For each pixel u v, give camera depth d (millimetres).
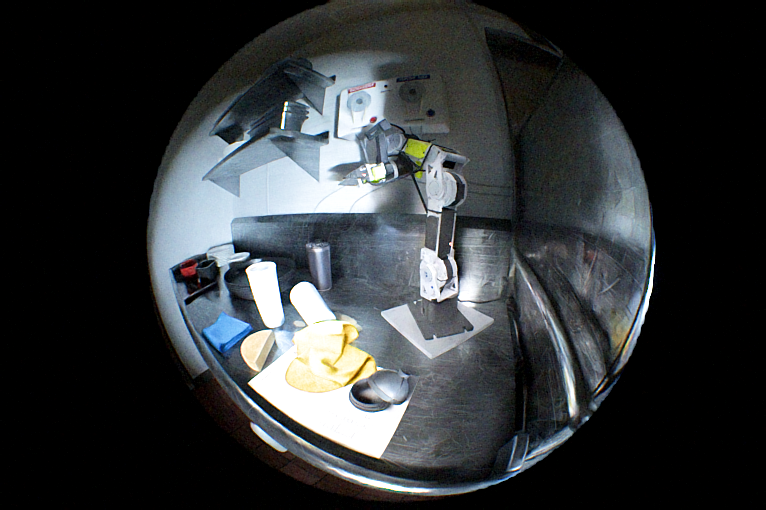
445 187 433
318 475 363
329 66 748
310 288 568
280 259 924
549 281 310
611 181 105
